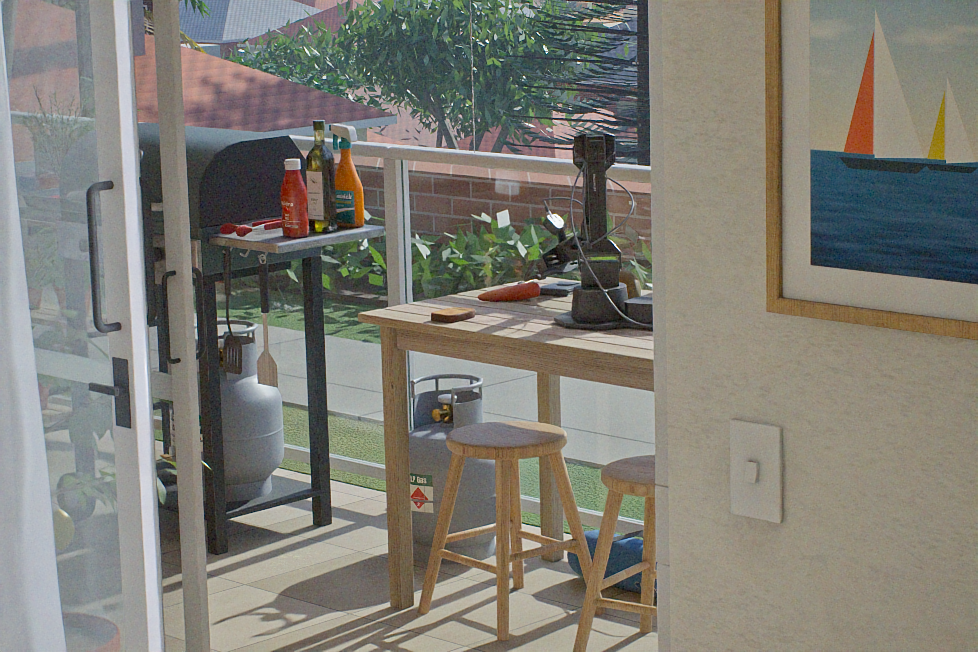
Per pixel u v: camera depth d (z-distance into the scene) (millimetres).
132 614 3976
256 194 6687
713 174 2938
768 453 2932
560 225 6231
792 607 2953
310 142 7162
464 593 6322
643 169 6297
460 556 6059
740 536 2994
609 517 5658
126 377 3887
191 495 3998
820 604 2923
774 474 2930
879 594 2860
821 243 2809
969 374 2728
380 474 7195
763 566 2975
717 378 2981
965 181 2662
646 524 5837
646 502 5815
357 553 6713
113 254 3868
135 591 3961
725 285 2951
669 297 3015
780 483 2929
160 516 7151
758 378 2937
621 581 6259
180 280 3934
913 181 2709
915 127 2696
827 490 2890
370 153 6990
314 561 6648
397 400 6105
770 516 2944
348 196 6616
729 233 2935
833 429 2870
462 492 6512
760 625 2993
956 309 2694
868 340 2816
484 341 5798
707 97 2927
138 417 3894
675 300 3009
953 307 2697
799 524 2927
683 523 3055
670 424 3045
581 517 6654
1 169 3863
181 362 3964
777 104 2814
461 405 6536
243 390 6826
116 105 3805
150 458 3920
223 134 6797
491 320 5949
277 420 6897
